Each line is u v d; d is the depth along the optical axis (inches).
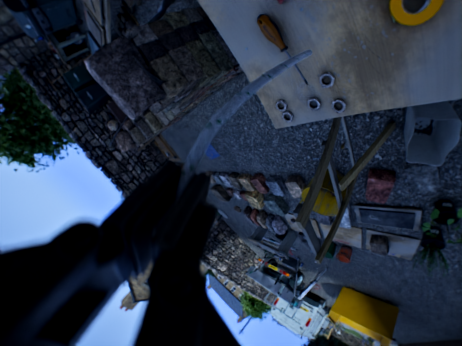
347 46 8.89
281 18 10.12
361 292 110.40
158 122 83.08
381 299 94.86
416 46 6.09
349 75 10.27
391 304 89.40
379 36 7.13
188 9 28.42
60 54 91.68
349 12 7.23
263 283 166.72
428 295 54.08
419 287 55.69
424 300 58.75
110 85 22.27
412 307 71.35
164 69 27.01
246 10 11.02
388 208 43.31
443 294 46.12
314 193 21.10
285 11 9.53
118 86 23.22
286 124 18.16
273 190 78.97
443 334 65.96
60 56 93.33
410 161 23.50
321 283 165.76
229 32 13.60
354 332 217.02
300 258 143.32
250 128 65.49
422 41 5.72
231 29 13.23
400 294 72.18
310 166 58.55
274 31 10.47
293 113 16.48
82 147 128.63
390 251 55.36
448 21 4.34
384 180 35.96
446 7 4.05
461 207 26.11
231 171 104.12
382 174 37.57
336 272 113.22
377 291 89.50
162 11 30.51
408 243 45.65
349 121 37.33
